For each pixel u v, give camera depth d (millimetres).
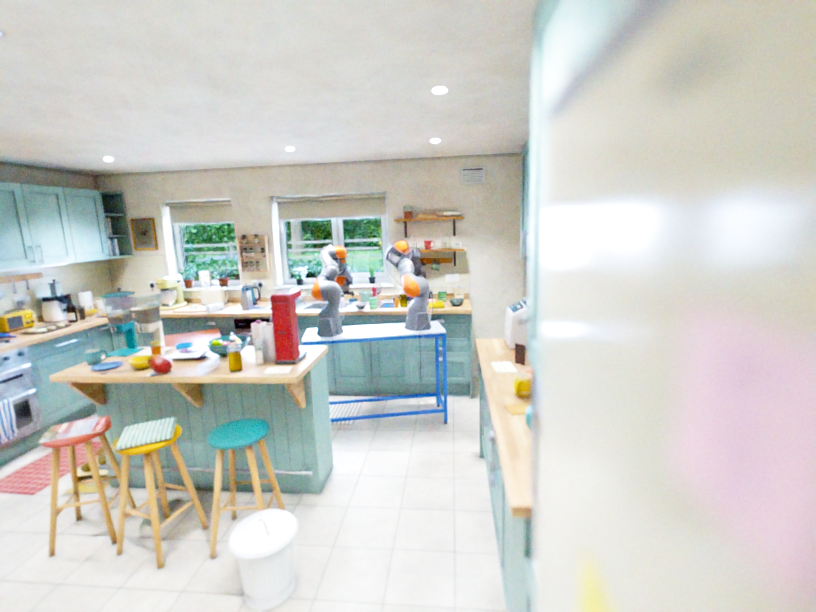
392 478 2882
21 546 2368
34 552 2319
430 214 4436
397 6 1325
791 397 126
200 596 2001
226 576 2112
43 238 3811
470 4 1328
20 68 1703
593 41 590
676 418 194
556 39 792
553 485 441
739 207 149
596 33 578
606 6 540
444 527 2399
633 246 237
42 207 3806
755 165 141
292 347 2497
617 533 268
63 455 3330
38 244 3755
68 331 3709
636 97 230
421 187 4395
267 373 2364
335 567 2144
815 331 119
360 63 1776
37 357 3468
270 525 1977
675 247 193
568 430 379
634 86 233
